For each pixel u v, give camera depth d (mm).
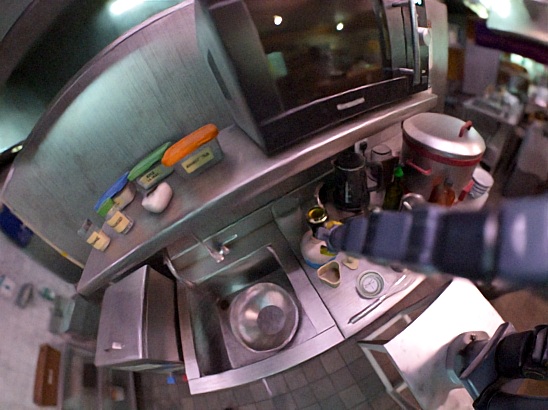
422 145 453
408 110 274
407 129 515
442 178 452
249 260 776
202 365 478
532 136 453
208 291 817
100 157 386
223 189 252
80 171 368
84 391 507
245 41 145
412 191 603
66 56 354
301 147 263
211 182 282
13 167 189
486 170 1291
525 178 658
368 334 949
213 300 867
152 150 461
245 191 255
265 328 716
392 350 334
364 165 590
